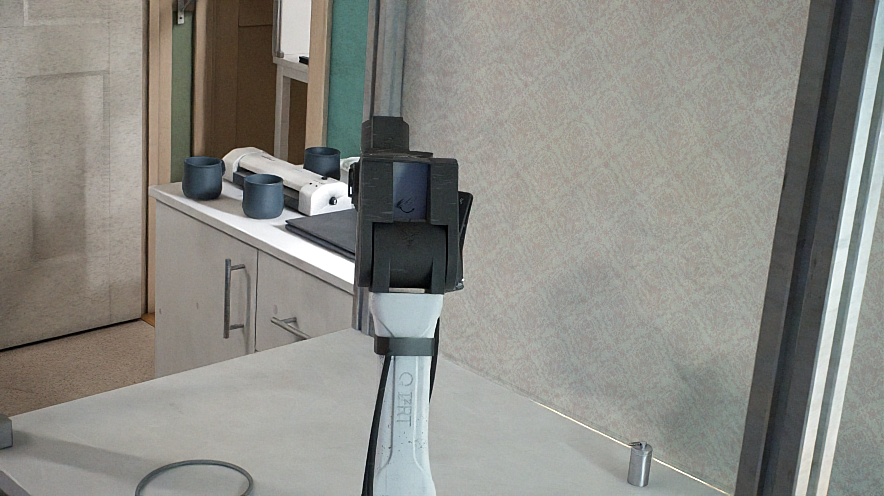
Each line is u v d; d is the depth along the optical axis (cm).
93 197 399.5
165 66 408.7
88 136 392.8
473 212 192.4
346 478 164.2
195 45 452.4
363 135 158.3
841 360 77.7
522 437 178.4
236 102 476.2
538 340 187.1
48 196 389.1
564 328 183.1
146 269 424.4
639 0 165.0
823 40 72.1
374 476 123.5
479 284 193.9
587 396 182.0
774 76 152.9
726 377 164.6
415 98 197.5
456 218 125.2
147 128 410.4
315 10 330.8
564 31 174.6
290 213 283.0
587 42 172.0
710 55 158.7
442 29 191.0
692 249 165.2
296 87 490.8
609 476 169.6
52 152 386.1
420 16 193.9
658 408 173.3
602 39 170.2
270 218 277.3
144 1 397.9
